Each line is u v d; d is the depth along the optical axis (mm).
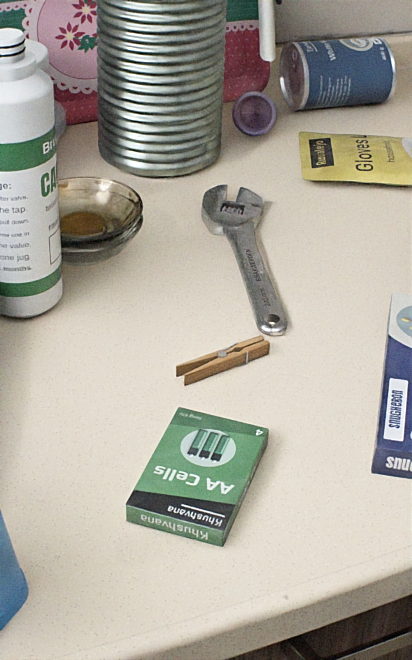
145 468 616
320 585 562
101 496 616
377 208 915
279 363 728
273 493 623
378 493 626
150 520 591
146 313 771
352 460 649
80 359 723
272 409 687
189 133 923
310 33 1154
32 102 655
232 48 1085
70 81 1028
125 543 586
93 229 821
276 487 628
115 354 729
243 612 545
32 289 738
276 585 564
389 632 730
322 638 694
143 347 737
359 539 594
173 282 806
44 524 595
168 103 894
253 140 1017
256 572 572
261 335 735
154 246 848
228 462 622
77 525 596
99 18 895
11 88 650
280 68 1095
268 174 959
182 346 740
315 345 746
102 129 949
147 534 592
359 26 1174
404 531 600
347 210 909
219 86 924
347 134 1000
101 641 528
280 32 1138
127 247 845
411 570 581
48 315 764
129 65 880
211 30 878
